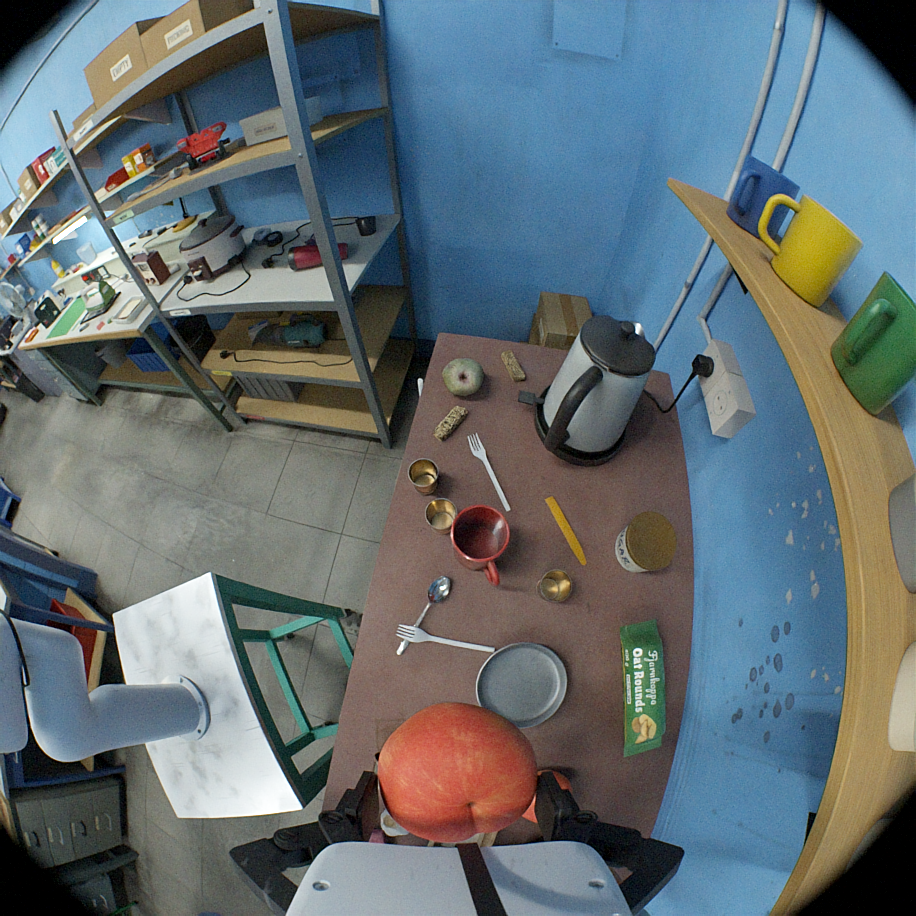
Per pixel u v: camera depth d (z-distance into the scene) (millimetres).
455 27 501
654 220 740
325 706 1095
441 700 419
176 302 1000
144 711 265
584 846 59
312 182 578
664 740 349
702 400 546
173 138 781
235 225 976
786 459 309
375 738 388
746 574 349
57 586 947
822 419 132
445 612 484
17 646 122
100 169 791
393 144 888
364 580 1357
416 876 50
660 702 338
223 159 585
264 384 1526
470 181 1011
